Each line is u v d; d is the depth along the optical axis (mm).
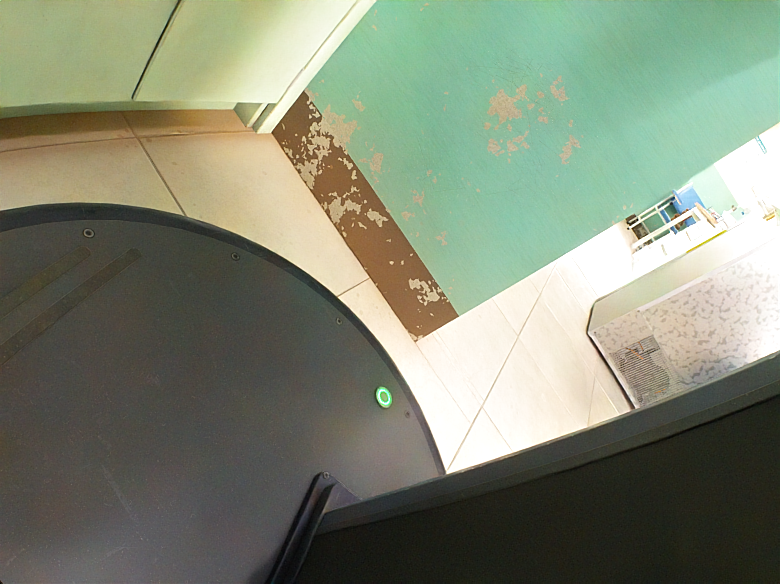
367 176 876
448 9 701
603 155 670
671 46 577
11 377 218
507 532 180
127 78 541
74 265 274
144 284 307
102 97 539
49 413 225
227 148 824
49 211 278
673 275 1791
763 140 4561
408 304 930
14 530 183
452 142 774
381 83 798
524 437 1091
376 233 910
